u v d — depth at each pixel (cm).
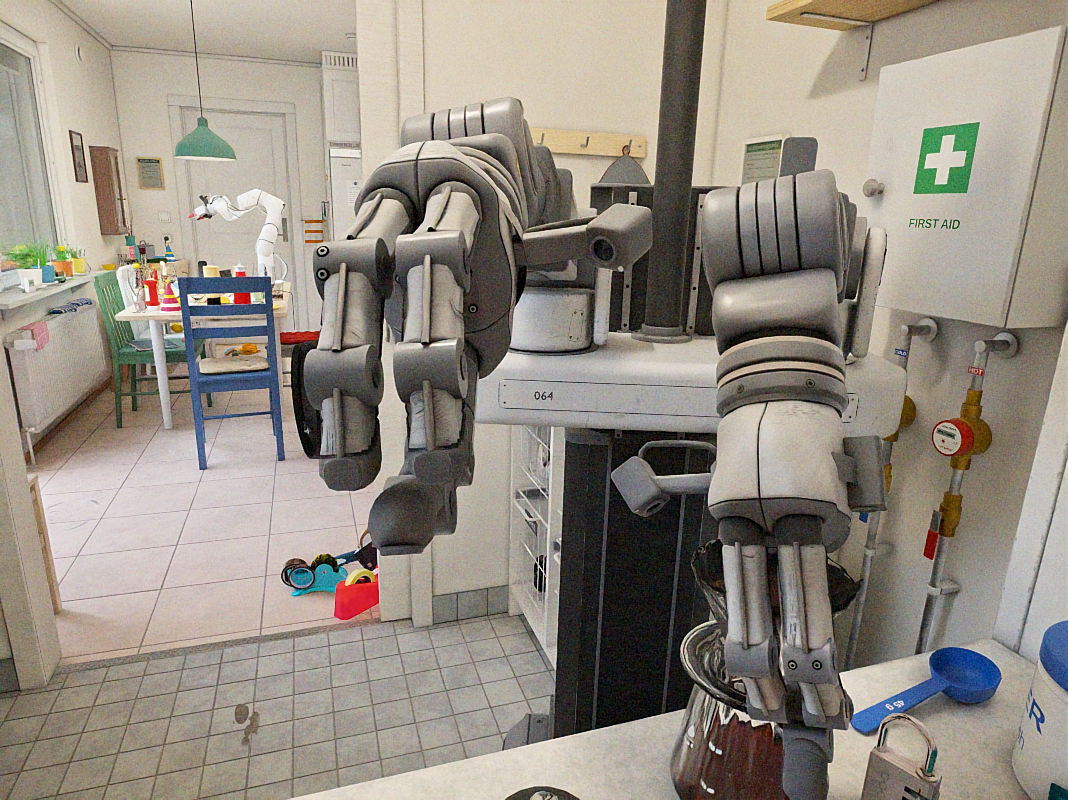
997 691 57.0
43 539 209.5
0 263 337.3
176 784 154.8
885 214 128.5
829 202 31.9
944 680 55.1
